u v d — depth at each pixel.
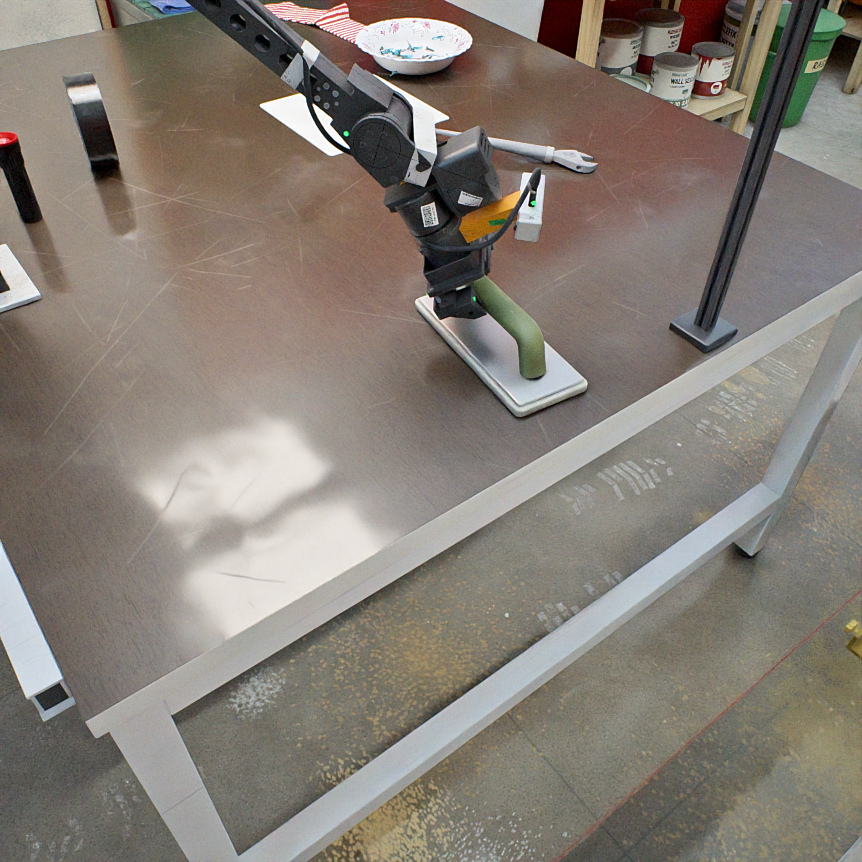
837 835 1.369
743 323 1.022
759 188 0.863
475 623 1.646
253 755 1.445
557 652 1.353
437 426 0.879
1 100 1.445
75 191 1.222
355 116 0.803
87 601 0.714
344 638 1.616
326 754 1.449
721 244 0.915
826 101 3.537
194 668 0.685
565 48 3.148
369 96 0.787
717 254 0.925
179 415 0.883
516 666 1.333
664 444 2.021
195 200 1.210
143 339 0.975
